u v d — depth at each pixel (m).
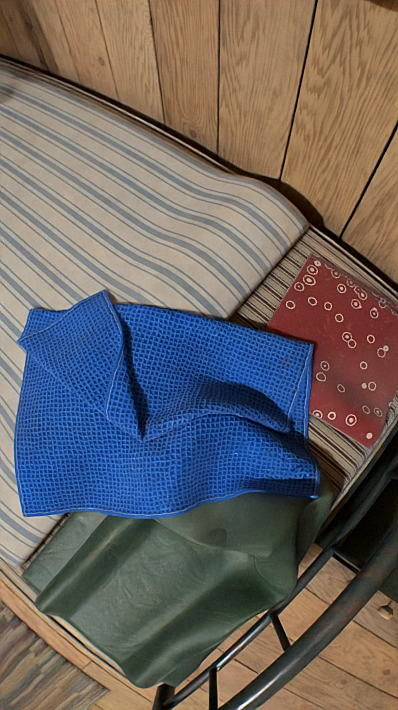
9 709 0.866
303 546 0.522
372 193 0.563
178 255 0.588
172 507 0.508
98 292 0.606
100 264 0.631
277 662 0.362
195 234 0.598
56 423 0.534
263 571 0.454
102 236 0.644
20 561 0.526
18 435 0.538
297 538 0.525
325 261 0.636
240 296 0.599
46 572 0.535
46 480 0.525
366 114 0.441
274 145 0.627
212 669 0.501
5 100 0.738
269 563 0.441
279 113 0.551
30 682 0.900
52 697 0.889
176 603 0.529
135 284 0.591
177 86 0.643
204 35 0.487
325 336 0.605
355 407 0.563
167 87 0.662
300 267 0.640
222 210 0.606
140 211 0.652
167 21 0.495
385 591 0.432
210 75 0.567
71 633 0.545
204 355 0.588
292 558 0.449
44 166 0.683
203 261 0.581
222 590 0.519
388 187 0.527
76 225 0.650
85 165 0.679
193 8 0.442
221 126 0.673
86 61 0.724
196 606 0.520
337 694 0.889
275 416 0.567
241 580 0.522
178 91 0.655
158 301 0.569
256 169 0.720
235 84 0.552
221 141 0.714
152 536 0.552
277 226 0.606
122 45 0.612
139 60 0.630
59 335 0.590
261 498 0.495
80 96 0.745
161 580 0.533
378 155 0.489
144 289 0.580
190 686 0.496
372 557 0.390
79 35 0.643
